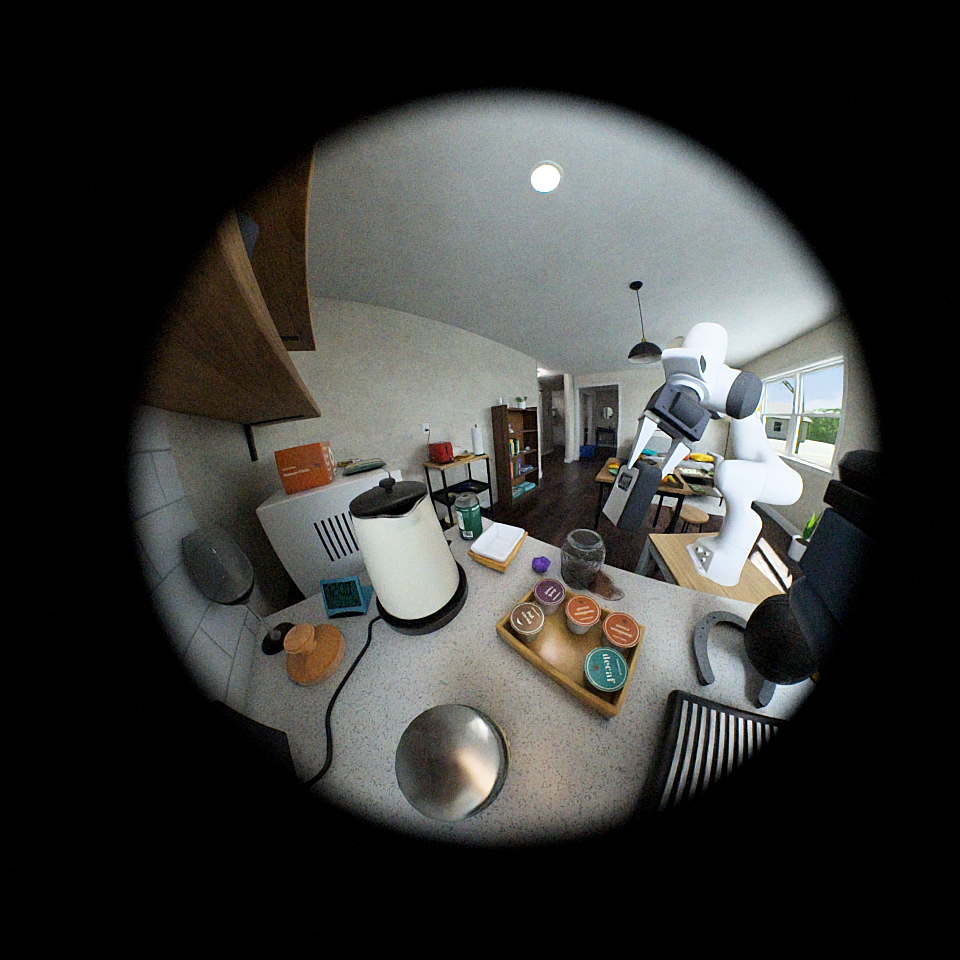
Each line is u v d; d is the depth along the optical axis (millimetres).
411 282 924
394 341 1282
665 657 128
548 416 6015
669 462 234
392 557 187
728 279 491
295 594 251
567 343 2324
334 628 171
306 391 263
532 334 2061
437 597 224
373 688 116
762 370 1224
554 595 228
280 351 109
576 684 119
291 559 221
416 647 184
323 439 1008
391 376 1340
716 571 321
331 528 291
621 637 147
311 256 406
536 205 436
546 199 398
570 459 4783
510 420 2692
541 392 5430
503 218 519
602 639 170
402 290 984
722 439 2427
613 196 315
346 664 134
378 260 642
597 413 6933
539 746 74
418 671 151
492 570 345
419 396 1585
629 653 147
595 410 6884
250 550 197
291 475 251
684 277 675
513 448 2483
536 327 1868
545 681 142
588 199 364
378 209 333
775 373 972
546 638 196
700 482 2525
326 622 186
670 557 470
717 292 656
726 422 2301
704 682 75
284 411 296
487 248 729
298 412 352
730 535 301
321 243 368
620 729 72
